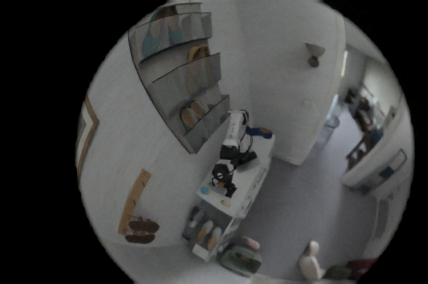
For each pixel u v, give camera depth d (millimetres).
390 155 350
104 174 135
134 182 303
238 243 1053
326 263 588
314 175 1442
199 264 544
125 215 217
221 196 733
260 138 998
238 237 1103
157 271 167
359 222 759
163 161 456
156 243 413
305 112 882
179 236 678
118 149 206
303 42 381
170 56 245
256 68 759
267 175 1558
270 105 1033
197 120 507
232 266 689
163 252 406
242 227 1179
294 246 925
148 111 300
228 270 639
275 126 1232
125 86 146
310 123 941
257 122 1326
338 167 1427
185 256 552
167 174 499
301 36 343
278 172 1561
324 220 1029
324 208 1129
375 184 683
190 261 519
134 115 243
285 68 646
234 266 699
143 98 252
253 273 615
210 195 744
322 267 567
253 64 735
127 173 263
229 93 751
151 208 408
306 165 1558
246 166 841
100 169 113
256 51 614
